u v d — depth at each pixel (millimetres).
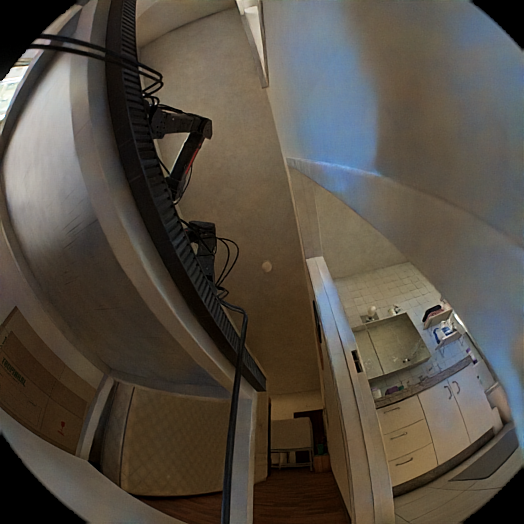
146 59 1149
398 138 104
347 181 217
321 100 230
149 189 184
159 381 527
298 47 199
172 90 1530
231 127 1885
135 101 140
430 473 318
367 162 170
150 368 482
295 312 3449
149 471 434
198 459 895
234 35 1150
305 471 2521
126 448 439
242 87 1609
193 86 1542
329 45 115
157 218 204
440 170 75
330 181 298
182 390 495
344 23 67
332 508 405
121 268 266
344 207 2419
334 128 228
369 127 138
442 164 71
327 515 315
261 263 2884
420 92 59
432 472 316
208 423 1373
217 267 2924
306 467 3275
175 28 915
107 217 172
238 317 3529
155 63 1230
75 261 259
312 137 378
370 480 307
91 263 261
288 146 1024
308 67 211
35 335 370
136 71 98
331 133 248
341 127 202
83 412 443
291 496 787
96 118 113
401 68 59
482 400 507
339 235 2638
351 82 126
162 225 209
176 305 263
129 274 216
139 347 407
